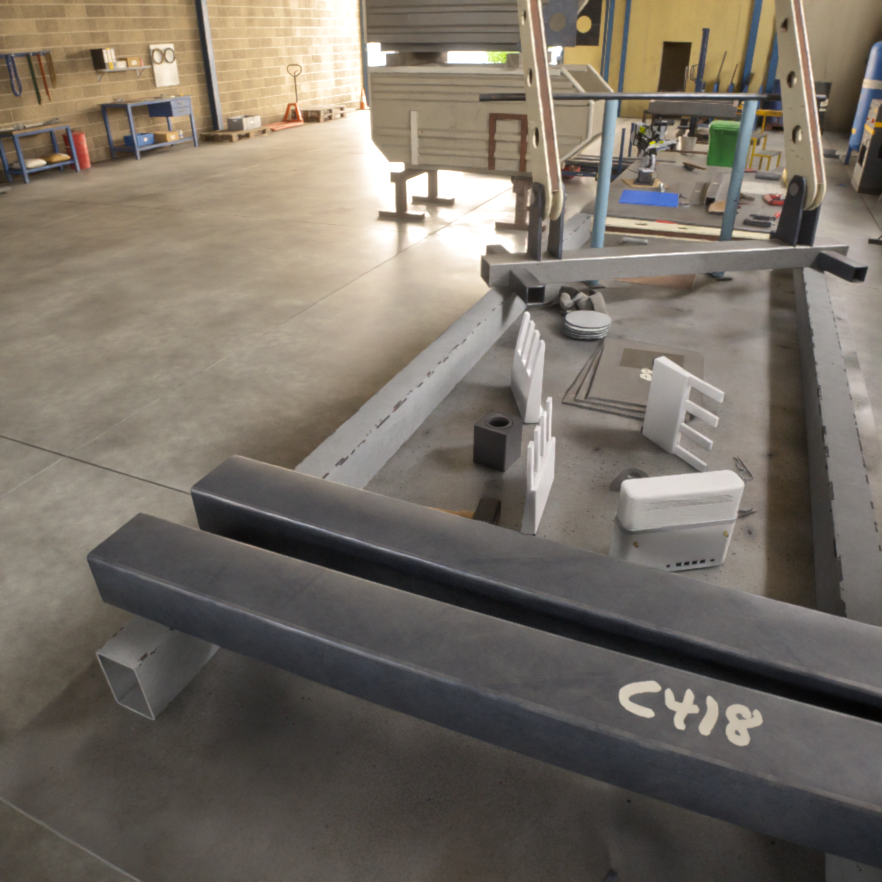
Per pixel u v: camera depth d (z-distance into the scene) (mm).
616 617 874
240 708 1008
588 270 2317
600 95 2287
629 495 1158
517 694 771
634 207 3843
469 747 952
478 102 6325
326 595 909
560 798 885
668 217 3641
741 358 2073
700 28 14726
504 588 929
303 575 942
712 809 727
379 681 843
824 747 702
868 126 8600
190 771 918
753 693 765
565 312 2408
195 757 937
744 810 708
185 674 1031
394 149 6845
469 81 6226
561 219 2213
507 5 5804
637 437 1675
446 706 815
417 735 970
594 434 1688
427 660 814
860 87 14050
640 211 3758
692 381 1497
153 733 969
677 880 790
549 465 1422
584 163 8353
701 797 724
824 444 1423
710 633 845
